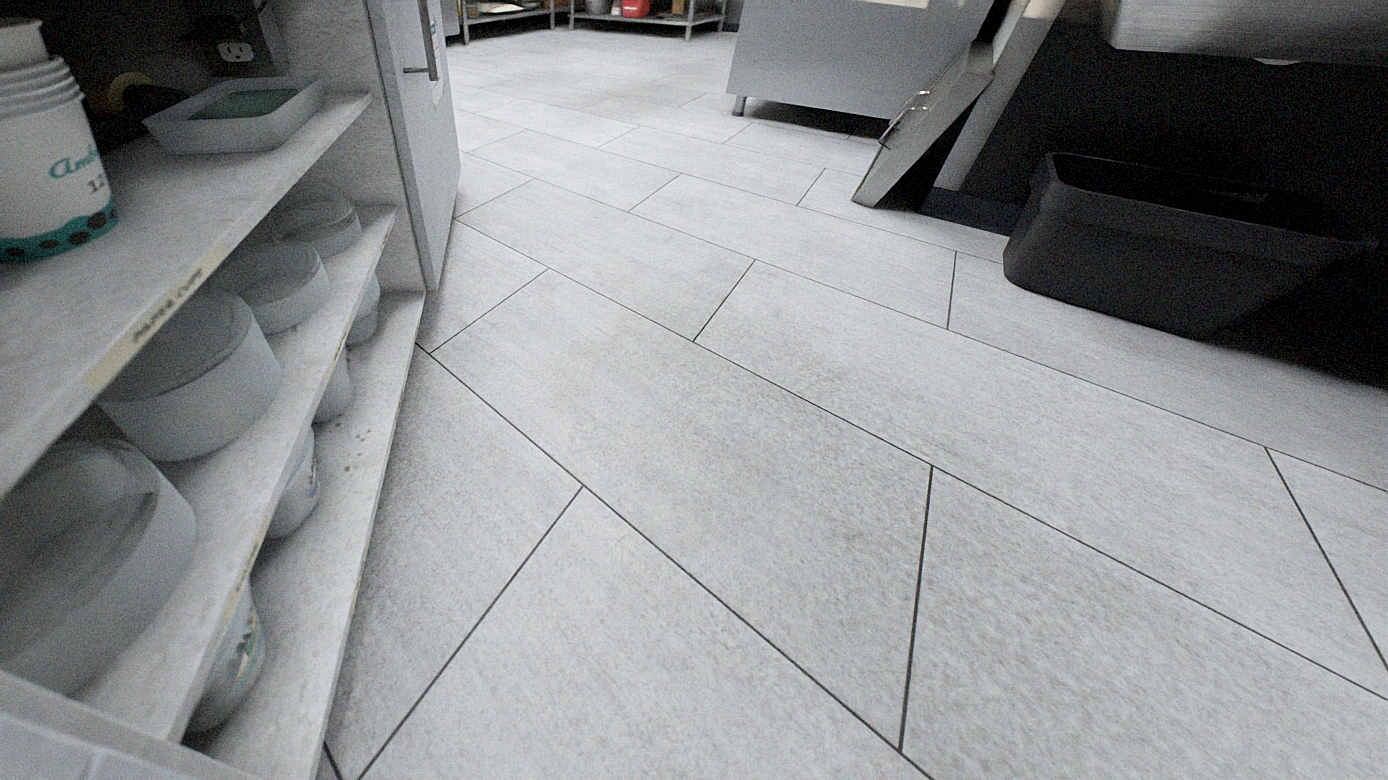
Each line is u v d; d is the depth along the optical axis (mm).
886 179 1103
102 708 216
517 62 2915
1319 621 432
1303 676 400
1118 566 473
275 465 320
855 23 1434
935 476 558
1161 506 523
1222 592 453
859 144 1543
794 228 1073
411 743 375
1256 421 615
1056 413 631
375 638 433
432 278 763
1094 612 441
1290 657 410
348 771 362
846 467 570
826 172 1348
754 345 752
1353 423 610
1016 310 814
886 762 361
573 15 4090
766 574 473
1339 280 766
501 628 438
